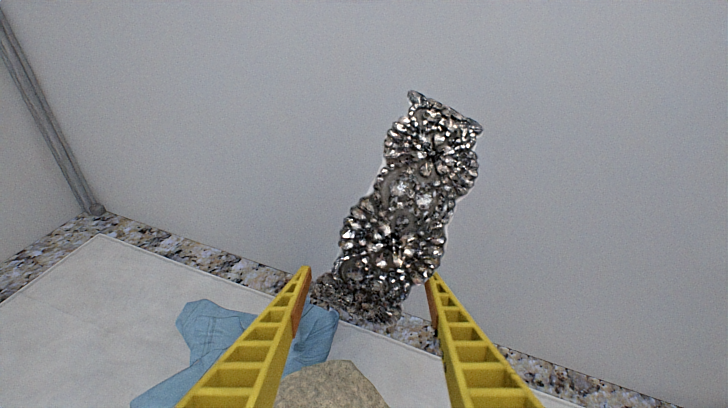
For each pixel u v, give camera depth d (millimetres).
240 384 125
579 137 354
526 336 538
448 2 325
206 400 112
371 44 368
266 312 153
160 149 566
